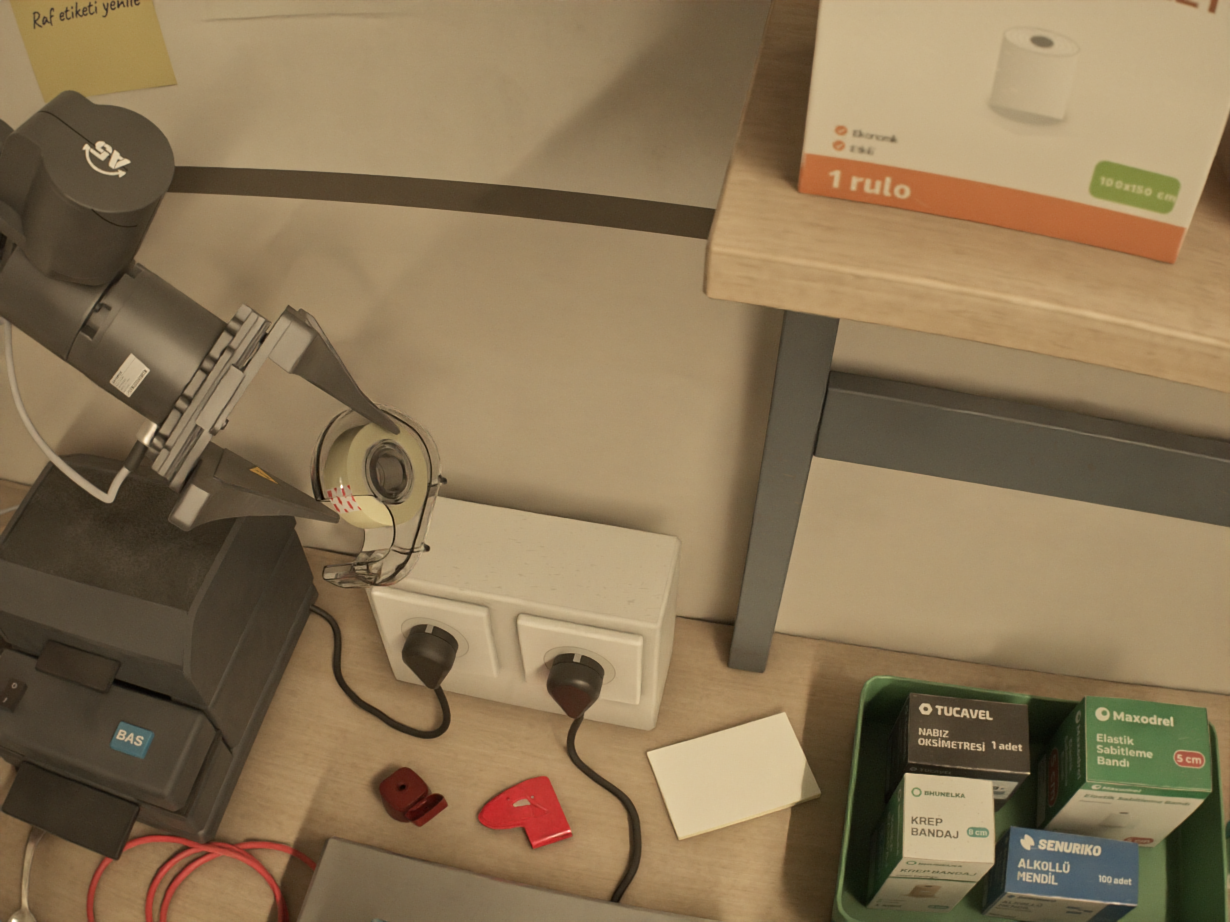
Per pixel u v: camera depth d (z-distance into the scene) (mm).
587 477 751
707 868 701
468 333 667
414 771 749
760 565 707
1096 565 708
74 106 344
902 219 262
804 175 264
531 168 562
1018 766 670
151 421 431
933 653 829
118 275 406
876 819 722
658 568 695
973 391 615
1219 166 300
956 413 574
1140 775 625
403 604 691
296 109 556
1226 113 217
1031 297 242
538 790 736
